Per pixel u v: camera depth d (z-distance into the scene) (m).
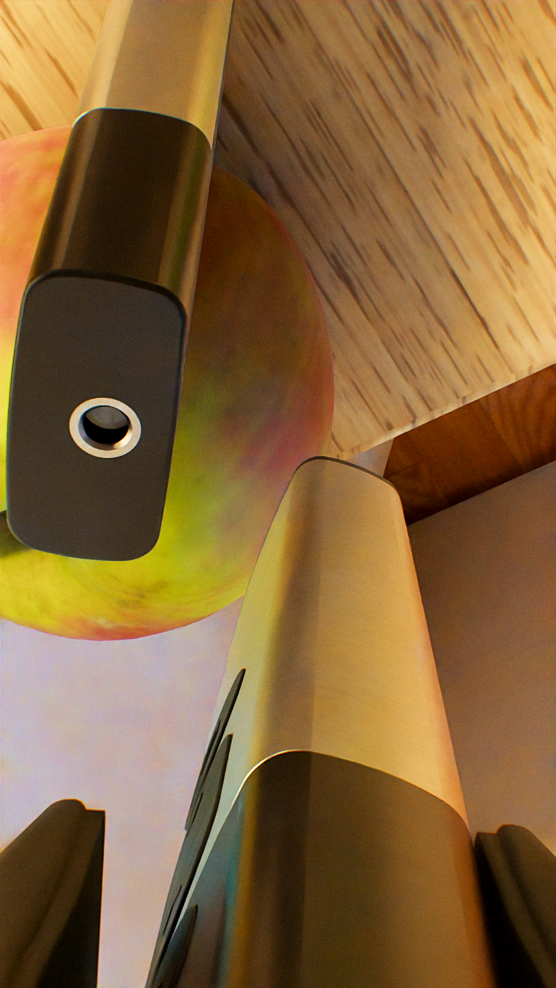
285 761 0.090
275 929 0.069
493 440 1.213
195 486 0.235
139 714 0.865
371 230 0.285
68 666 0.828
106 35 0.171
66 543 0.148
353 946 0.068
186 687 0.904
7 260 0.231
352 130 0.275
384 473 1.230
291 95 0.272
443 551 1.184
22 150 0.246
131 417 0.140
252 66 0.269
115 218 0.140
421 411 0.304
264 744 0.094
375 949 0.069
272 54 0.268
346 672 0.108
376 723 0.100
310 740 0.093
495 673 1.066
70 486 0.144
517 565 1.131
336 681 0.106
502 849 0.091
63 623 0.260
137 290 0.134
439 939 0.073
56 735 0.808
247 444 0.238
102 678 0.847
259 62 0.269
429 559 1.185
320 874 0.075
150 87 0.161
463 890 0.080
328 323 0.295
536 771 0.987
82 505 0.145
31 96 0.273
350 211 0.283
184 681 0.904
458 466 1.226
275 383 0.240
